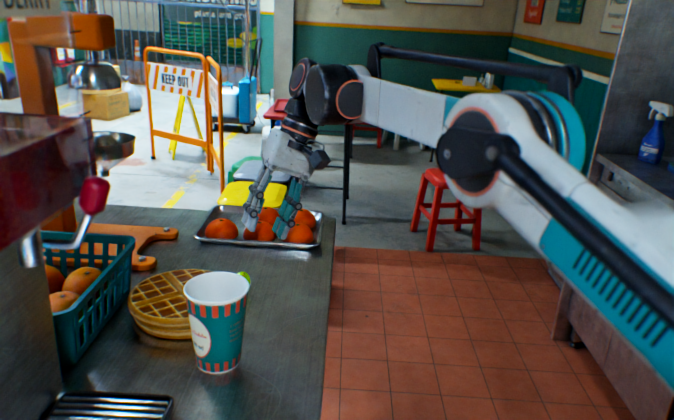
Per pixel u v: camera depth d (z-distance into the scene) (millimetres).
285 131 937
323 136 6197
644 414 1893
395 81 6022
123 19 10749
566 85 536
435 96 662
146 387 771
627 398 1999
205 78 4393
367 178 4818
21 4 461
